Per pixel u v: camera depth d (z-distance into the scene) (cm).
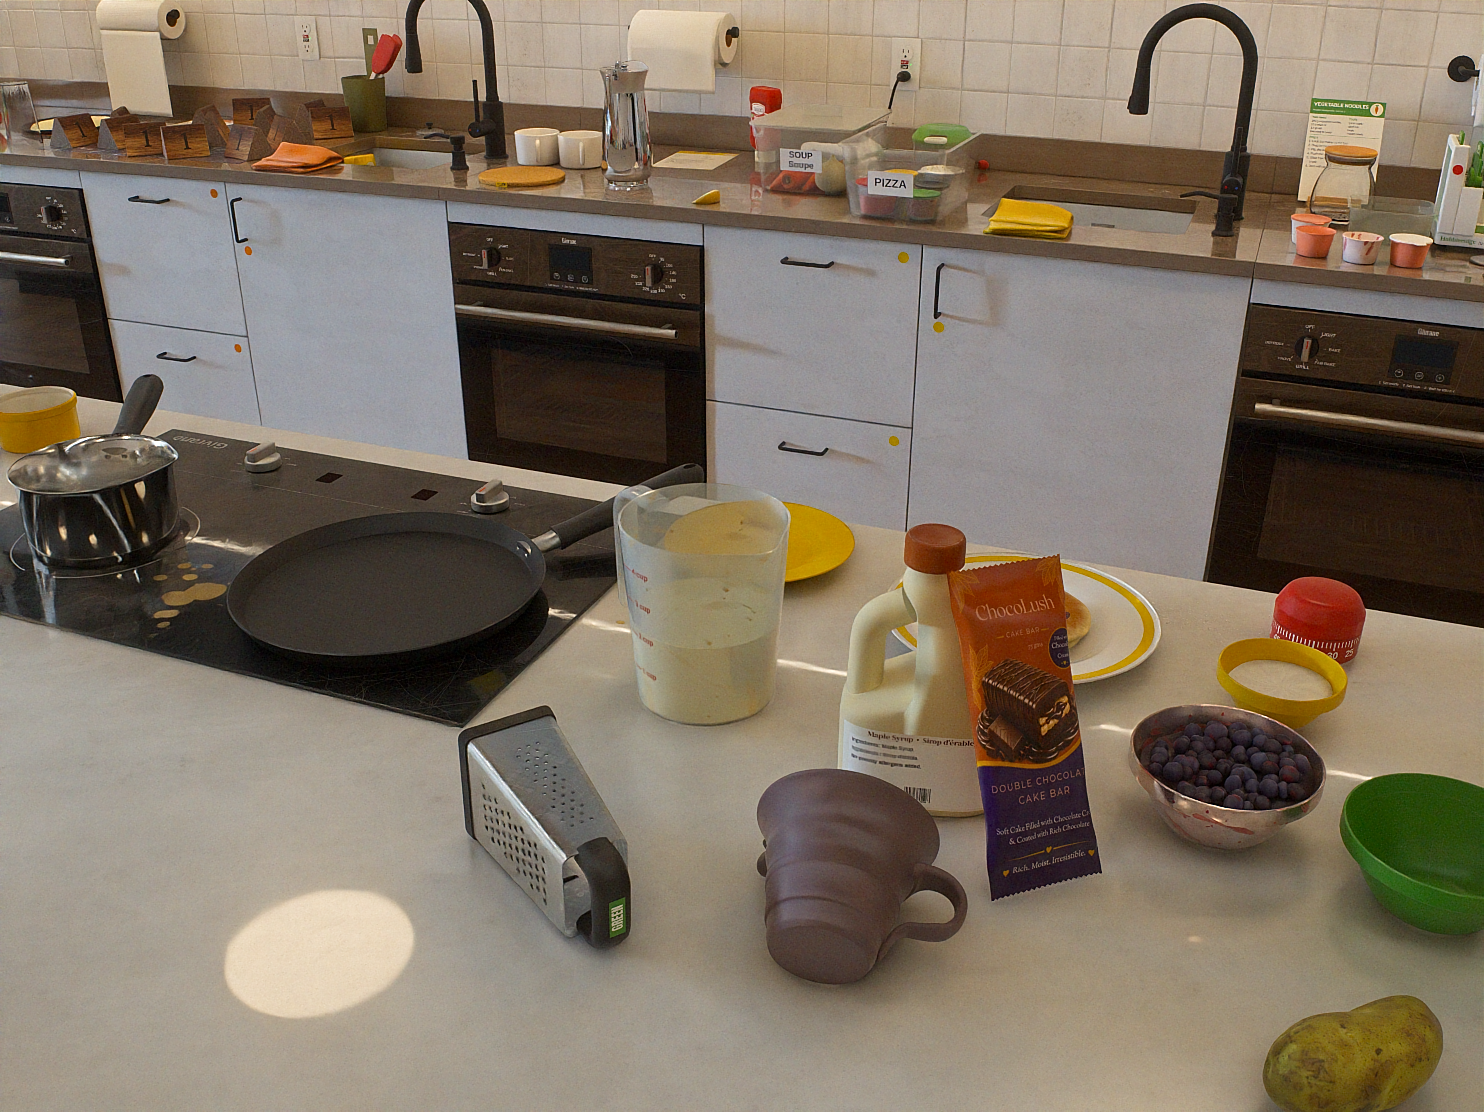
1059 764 82.0
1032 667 81.7
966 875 83.7
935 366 271.7
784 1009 73.6
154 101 380.4
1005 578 82.4
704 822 88.3
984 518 281.3
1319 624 104.8
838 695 102.3
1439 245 248.5
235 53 378.1
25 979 74.7
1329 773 93.4
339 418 333.3
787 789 77.1
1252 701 95.6
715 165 315.8
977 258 259.7
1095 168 305.4
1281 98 287.3
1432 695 102.5
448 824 87.9
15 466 121.5
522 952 77.4
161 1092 67.8
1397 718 99.6
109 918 79.4
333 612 111.4
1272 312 243.2
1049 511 275.5
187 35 381.4
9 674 104.0
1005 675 81.1
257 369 336.6
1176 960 77.0
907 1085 68.9
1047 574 83.2
